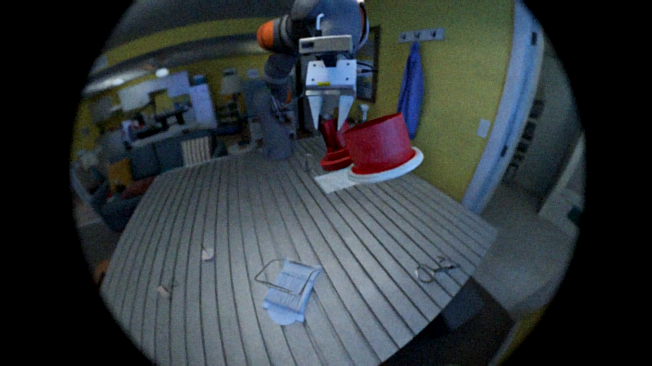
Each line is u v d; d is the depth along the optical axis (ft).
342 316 1.121
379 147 0.683
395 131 0.668
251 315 1.090
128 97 11.052
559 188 3.948
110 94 10.122
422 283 1.300
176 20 3.998
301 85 12.794
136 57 4.413
